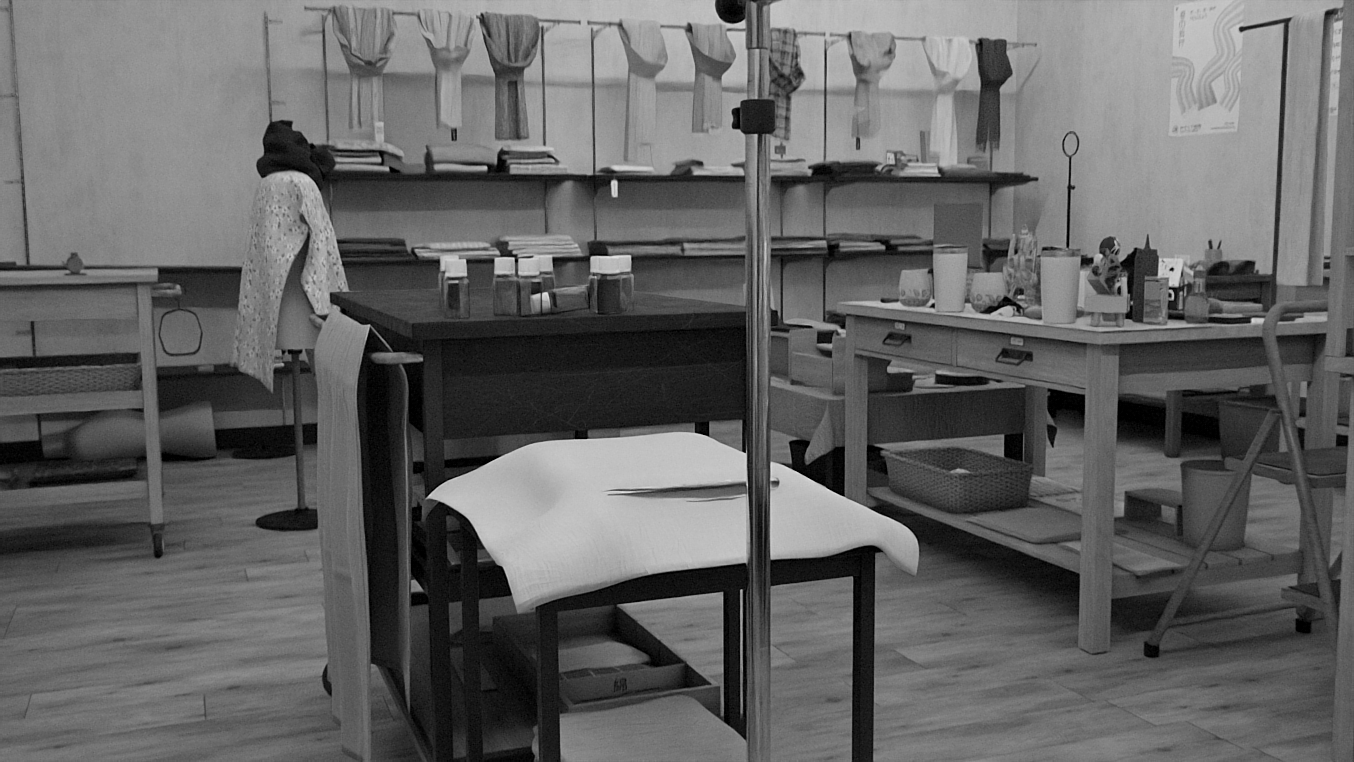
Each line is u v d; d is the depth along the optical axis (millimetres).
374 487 2174
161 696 2736
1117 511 3610
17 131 5366
